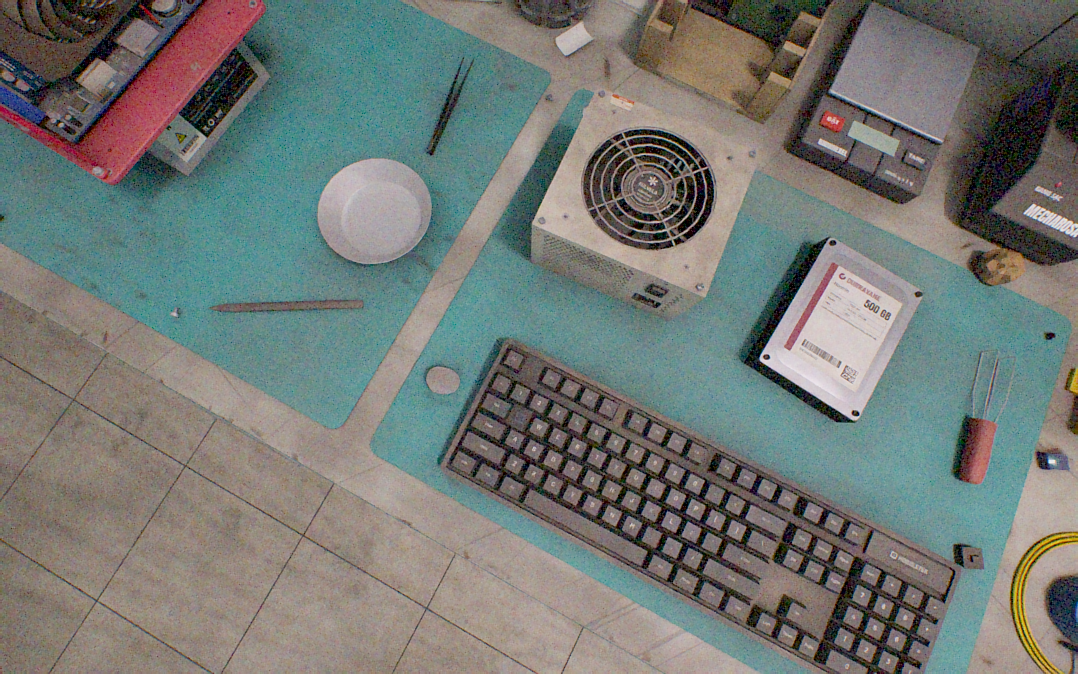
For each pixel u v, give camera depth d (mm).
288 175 438
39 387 1233
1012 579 379
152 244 423
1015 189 392
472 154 444
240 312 412
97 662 1111
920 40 443
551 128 453
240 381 402
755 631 358
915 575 358
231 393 400
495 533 381
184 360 405
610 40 473
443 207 433
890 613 353
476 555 377
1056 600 372
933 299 423
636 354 409
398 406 398
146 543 1163
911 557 360
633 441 375
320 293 416
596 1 482
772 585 362
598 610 371
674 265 335
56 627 1124
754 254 429
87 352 1253
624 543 359
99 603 1136
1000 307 422
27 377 1238
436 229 429
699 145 354
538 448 370
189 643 1121
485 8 479
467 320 413
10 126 443
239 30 362
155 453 1205
